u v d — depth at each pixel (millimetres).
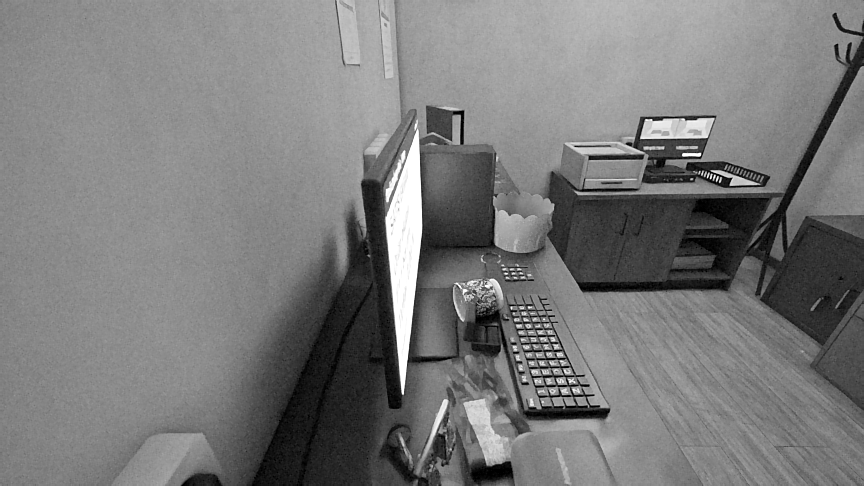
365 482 444
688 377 1640
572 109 2156
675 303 2140
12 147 202
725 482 1232
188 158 341
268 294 495
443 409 380
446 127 1780
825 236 1788
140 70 287
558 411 518
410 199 578
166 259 312
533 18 1929
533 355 608
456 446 484
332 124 794
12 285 201
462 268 904
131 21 280
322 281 718
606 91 2104
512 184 1525
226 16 404
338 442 492
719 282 2262
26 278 208
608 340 663
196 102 353
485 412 528
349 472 455
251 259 451
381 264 336
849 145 2024
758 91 2095
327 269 750
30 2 211
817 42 1971
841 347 1556
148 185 294
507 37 1974
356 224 1010
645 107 2145
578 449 282
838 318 1734
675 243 2064
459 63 2040
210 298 371
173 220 321
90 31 247
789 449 1333
